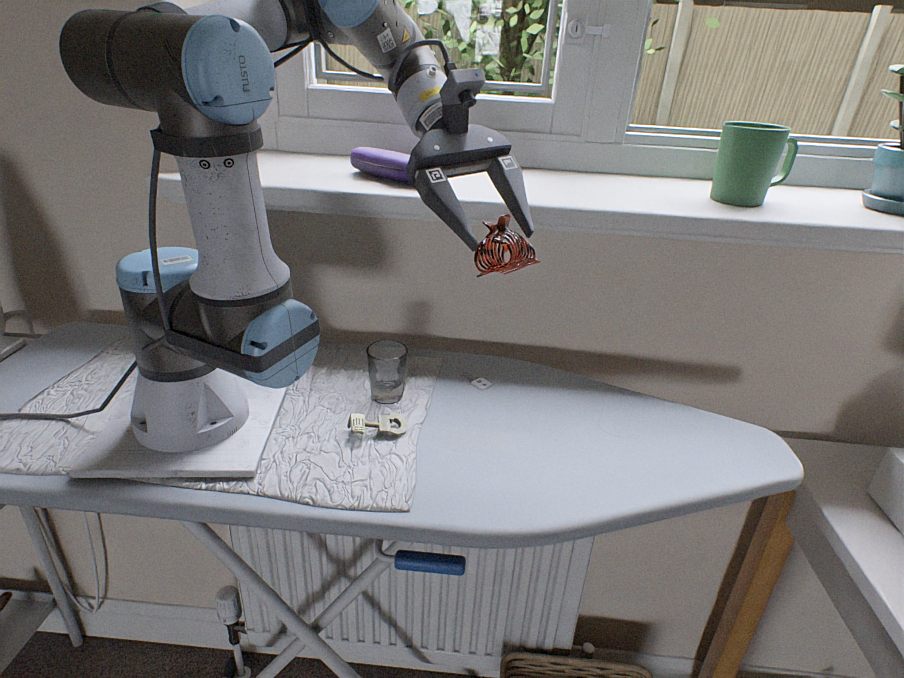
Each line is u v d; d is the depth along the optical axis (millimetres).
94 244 929
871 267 850
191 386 628
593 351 948
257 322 524
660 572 1166
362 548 1061
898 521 784
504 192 621
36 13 780
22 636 1201
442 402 776
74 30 459
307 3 569
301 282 932
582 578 1061
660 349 937
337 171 925
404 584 1097
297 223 886
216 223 485
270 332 524
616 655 1280
